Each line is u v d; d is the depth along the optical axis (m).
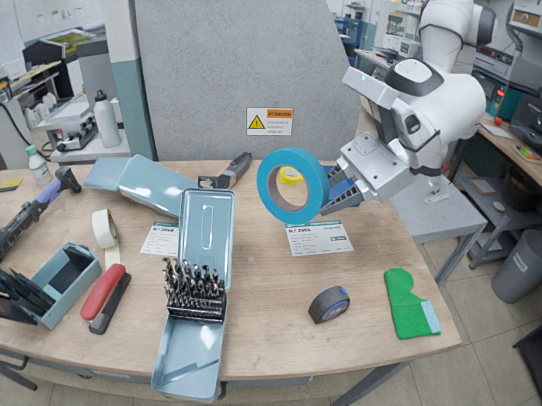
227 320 0.474
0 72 2.621
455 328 0.463
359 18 4.545
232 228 0.504
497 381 1.025
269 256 0.609
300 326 0.481
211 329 0.468
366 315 0.498
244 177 0.839
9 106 1.954
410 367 1.162
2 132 1.938
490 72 1.636
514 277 1.307
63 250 0.535
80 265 0.547
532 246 1.358
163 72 0.746
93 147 0.935
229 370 0.412
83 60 0.982
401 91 0.406
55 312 0.427
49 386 0.961
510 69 1.382
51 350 0.391
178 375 0.396
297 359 0.432
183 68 0.745
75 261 0.553
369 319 0.491
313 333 0.471
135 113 0.805
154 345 0.435
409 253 0.623
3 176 0.815
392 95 0.294
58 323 0.436
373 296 0.532
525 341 1.104
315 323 0.480
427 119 0.359
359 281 0.561
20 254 0.552
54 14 4.872
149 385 0.913
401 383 1.102
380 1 3.872
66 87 3.958
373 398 1.057
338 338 0.462
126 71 0.716
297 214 0.455
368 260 0.606
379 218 0.718
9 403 0.829
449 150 1.816
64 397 0.940
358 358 0.431
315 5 0.649
